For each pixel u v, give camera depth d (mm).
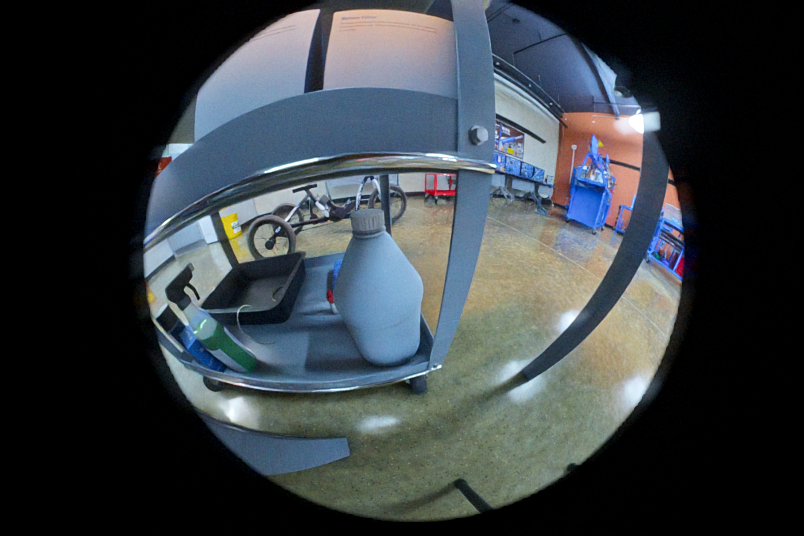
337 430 191
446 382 332
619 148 1426
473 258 133
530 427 163
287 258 505
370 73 56
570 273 733
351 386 216
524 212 2371
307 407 224
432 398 293
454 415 245
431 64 58
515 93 2421
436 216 1761
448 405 272
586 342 319
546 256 943
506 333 455
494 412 233
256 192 58
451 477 98
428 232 1303
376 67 54
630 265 90
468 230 116
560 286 638
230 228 1301
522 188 3516
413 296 206
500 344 421
